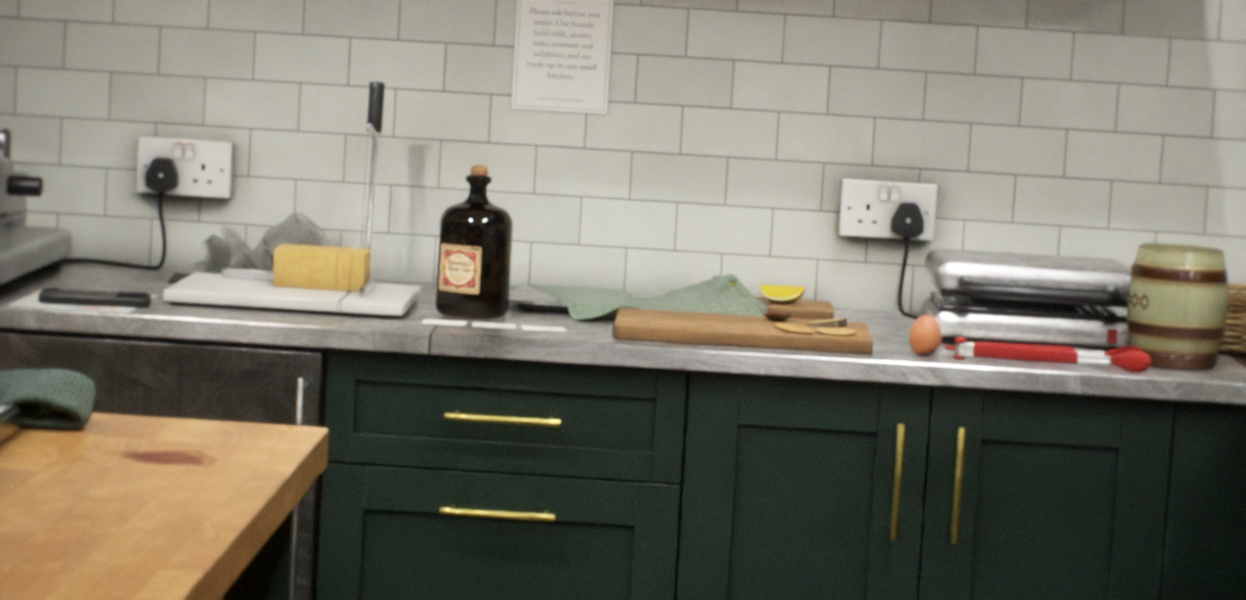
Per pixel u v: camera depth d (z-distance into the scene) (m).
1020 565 4.250
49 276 4.618
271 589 3.092
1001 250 4.811
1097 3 4.770
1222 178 4.793
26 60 4.817
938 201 4.806
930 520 4.238
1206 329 4.276
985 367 4.187
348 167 4.822
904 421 4.226
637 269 4.827
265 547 3.088
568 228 4.824
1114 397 4.216
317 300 4.329
